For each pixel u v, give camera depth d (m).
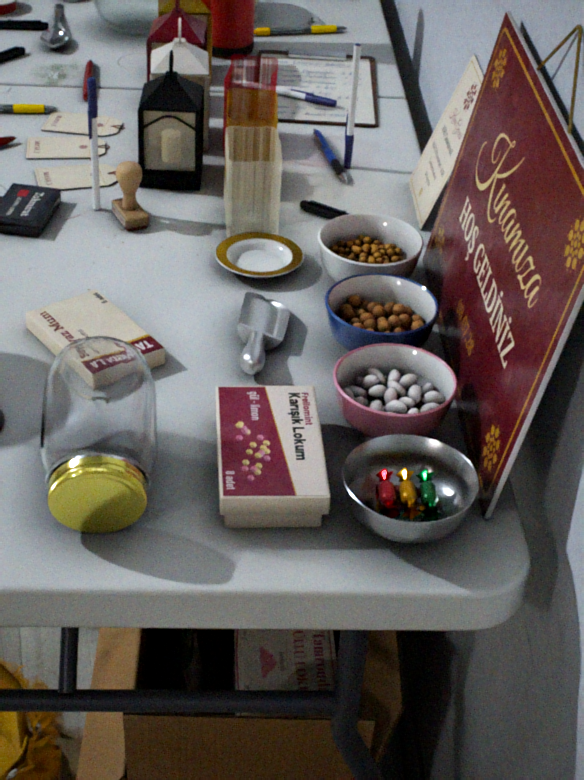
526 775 1.100
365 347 1.096
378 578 0.945
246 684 1.636
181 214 1.379
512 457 0.966
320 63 1.734
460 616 0.950
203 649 1.817
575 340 0.978
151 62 1.470
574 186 0.925
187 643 1.651
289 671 1.657
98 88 1.646
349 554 0.964
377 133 1.571
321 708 1.145
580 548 0.954
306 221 1.381
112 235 1.334
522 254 1.014
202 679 1.722
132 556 0.950
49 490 0.934
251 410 1.045
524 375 0.964
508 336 1.015
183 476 1.027
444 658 1.491
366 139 1.556
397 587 0.938
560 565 1.007
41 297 1.231
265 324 1.207
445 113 1.412
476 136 1.200
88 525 0.959
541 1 1.103
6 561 0.939
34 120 1.550
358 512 0.954
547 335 0.930
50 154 1.474
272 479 0.976
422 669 1.641
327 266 1.241
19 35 1.769
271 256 1.307
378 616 0.946
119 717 1.482
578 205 0.911
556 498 1.023
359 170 1.487
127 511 0.952
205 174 1.458
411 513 0.968
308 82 1.679
